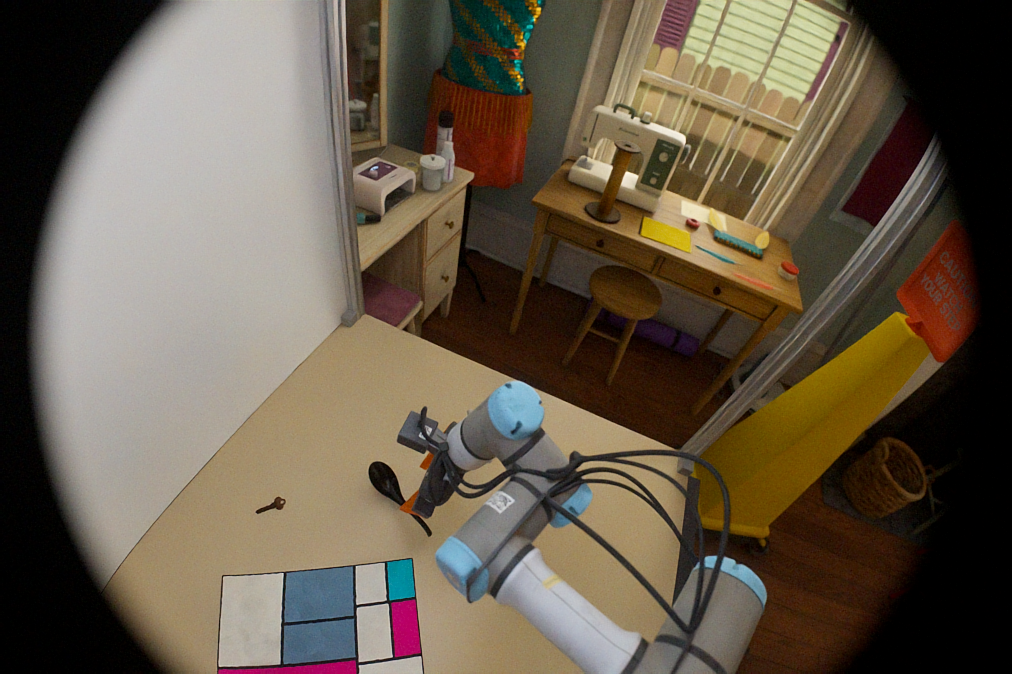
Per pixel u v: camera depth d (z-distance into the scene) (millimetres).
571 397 1881
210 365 661
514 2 1288
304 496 730
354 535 702
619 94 1698
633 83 1696
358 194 1238
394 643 602
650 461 907
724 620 331
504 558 376
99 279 428
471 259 2444
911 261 1576
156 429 591
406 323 1470
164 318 542
